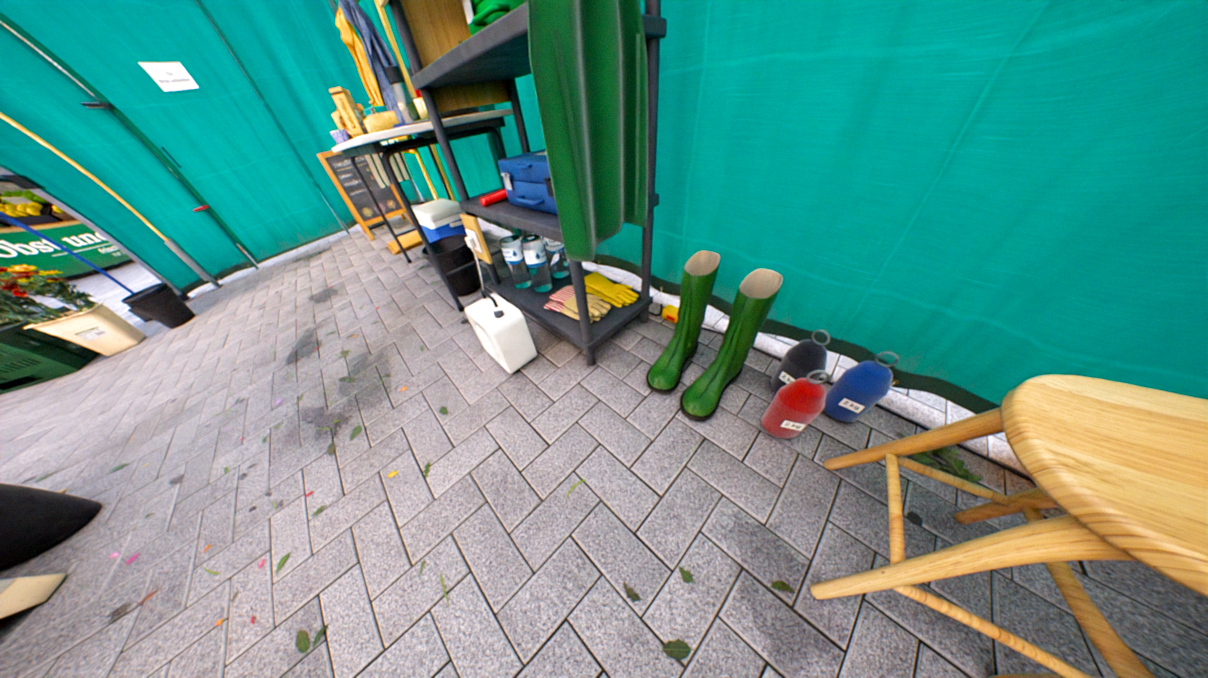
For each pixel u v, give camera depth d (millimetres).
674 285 1143
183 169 1775
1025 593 402
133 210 1633
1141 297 360
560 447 769
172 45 1517
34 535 612
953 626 393
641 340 1059
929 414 696
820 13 452
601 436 781
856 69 468
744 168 719
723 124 699
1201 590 162
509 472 730
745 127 664
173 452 861
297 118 2132
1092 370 425
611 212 612
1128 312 372
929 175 477
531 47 363
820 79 512
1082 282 394
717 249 921
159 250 1853
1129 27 292
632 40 457
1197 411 227
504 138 1450
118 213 1641
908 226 547
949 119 414
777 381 789
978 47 350
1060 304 423
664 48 692
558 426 818
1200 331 348
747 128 662
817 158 597
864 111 493
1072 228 383
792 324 868
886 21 403
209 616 504
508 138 1439
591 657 451
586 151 490
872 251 614
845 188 586
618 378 938
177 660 451
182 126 1683
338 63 2136
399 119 1653
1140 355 385
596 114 485
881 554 498
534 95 1110
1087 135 331
